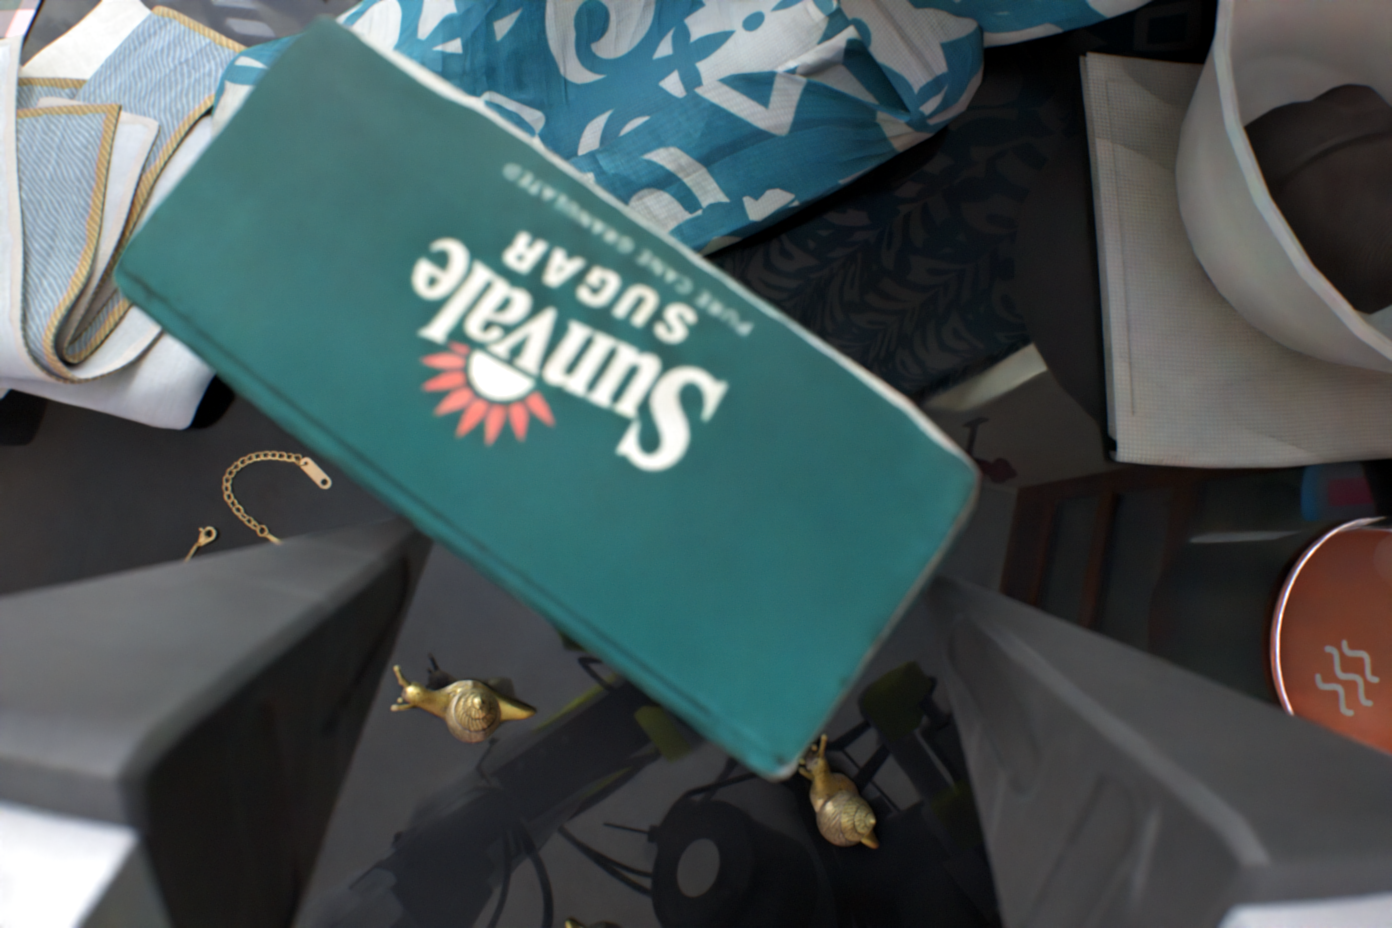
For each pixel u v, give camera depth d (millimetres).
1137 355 251
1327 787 51
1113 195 256
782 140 240
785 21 234
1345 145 217
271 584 66
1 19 265
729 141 240
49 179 225
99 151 228
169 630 53
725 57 240
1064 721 67
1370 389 250
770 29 236
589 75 251
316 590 67
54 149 226
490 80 240
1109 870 58
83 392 234
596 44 249
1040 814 68
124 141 230
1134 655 79
